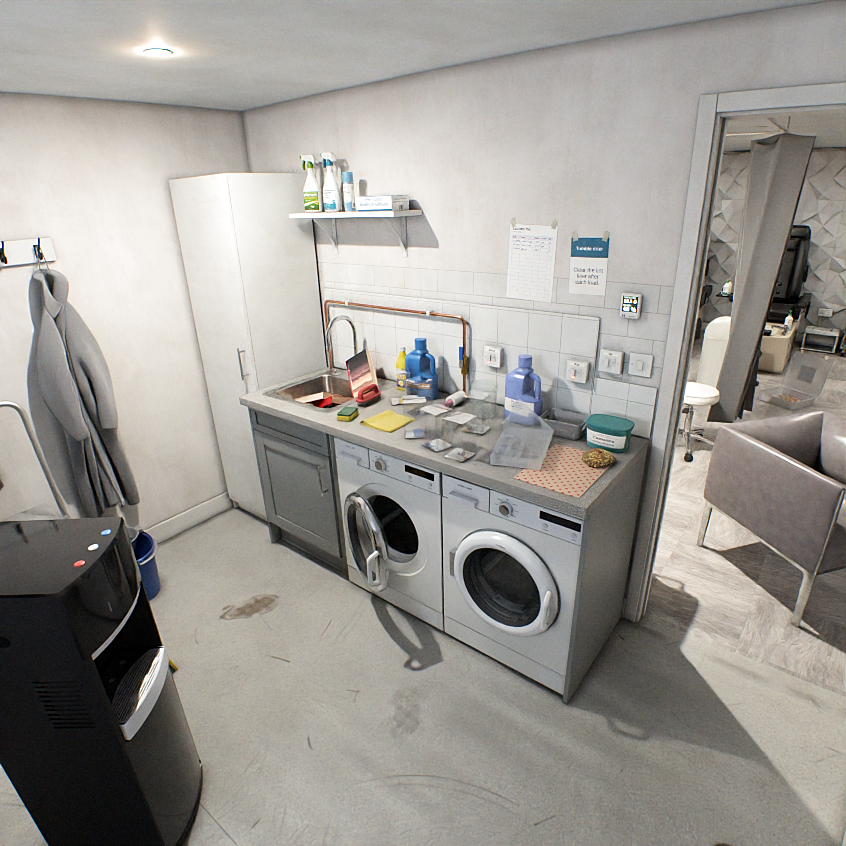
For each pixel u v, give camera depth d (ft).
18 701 4.156
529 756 6.099
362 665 7.414
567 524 5.848
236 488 10.889
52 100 7.328
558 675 6.726
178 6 4.351
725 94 5.188
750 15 4.875
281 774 5.980
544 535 6.117
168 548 10.083
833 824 5.209
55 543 4.315
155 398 9.584
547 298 7.163
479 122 6.921
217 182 8.000
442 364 8.631
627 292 6.489
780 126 10.553
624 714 6.552
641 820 5.384
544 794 5.686
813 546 7.268
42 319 7.598
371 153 8.145
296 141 9.015
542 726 6.451
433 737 6.367
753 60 4.984
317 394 9.056
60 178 7.646
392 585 8.285
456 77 6.901
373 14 4.806
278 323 9.263
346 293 9.441
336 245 9.223
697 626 7.849
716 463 8.883
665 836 5.227
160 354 9.473
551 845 5.208
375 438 7.185
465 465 6.388
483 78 6.687
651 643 7.591
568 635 6.392
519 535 6.350
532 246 7.047
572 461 6.380
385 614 8.328
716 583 8.701
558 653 6.591
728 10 4.799
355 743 6.322
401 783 5.855
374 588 7.442
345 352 9.969
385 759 6.124
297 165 9.187
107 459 8.812
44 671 4.035
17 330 7.670
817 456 8.884
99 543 4.303
